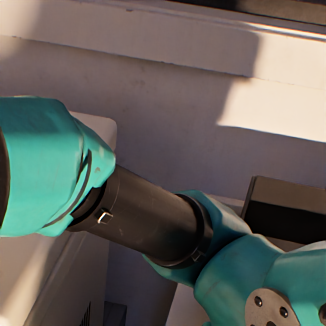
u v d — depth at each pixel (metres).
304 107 1.029
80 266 0.945
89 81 1.070
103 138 0.952
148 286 1.257
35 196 0.468
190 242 0.659
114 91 1.072
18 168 0.453
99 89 1.074
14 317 0.705
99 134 0.955
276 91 1.024
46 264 0.778
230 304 0.669
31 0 1.008
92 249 0.997
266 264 0.672
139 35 1.006
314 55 0.974
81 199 0.540
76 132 0.498
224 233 0.687
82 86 1.077
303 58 0.979
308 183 1.092
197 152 1.100
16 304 0.710
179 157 1.110
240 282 0.666
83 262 0.958
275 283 0.460
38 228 0.503
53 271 0.826
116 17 0.998
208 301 0.691
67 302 0.914
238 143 1.079
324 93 1.013
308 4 0.981
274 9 0.993
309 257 0.445
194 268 0.698
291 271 0.453
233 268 0.674
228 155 1.093
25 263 0.749
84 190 0.536
